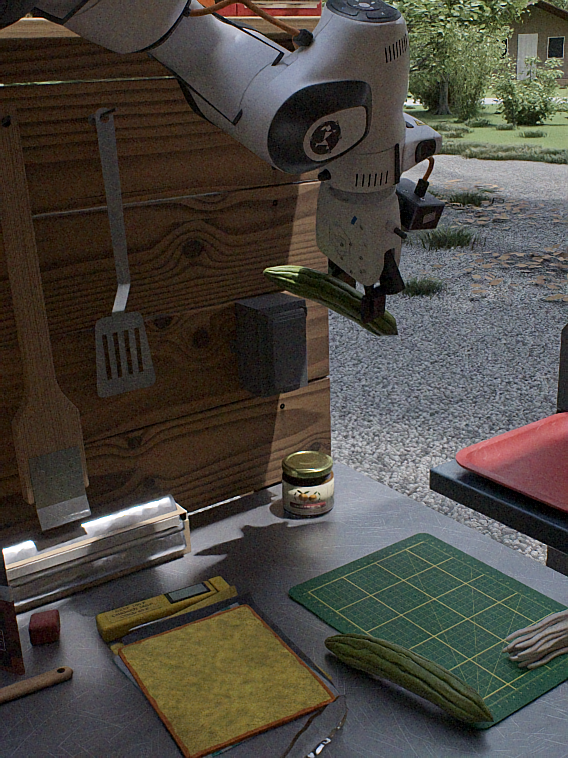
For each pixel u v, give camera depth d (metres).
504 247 7.349
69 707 0.868
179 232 1.120
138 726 0.840
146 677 0.896
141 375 1.112
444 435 3.761
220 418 1.226
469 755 0.790
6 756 0.807
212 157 1.122
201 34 0.822
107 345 1.100
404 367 4.589
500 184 10.899
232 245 1.170
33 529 1.101
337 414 4.018
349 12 0.804
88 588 1.067
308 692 0.867
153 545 1.097
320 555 1.120
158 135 1.072
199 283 1.155
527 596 1.016
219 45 0.843
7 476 1.064
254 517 1.220
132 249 1.088
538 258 6.650
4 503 1.070
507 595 1.019
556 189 10.335
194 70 0.846
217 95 0.844
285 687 0.874
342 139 0.826
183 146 1.095
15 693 0.878
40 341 0.989
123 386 1.100
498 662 0.907
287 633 0.970
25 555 1.024
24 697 0.884
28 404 0.995
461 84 20.854
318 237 1.035
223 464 1.248
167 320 1.141
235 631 0.964
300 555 1.122
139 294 1.109
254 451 1.275
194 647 0.940
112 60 1.017
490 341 4.956
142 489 1.180
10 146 0.929
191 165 1.108
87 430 1.112
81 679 0.907
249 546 1.147
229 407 1.231
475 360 4.655
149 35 0.656
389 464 3.508
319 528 1.185
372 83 0.830
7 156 0.929
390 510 1.225
